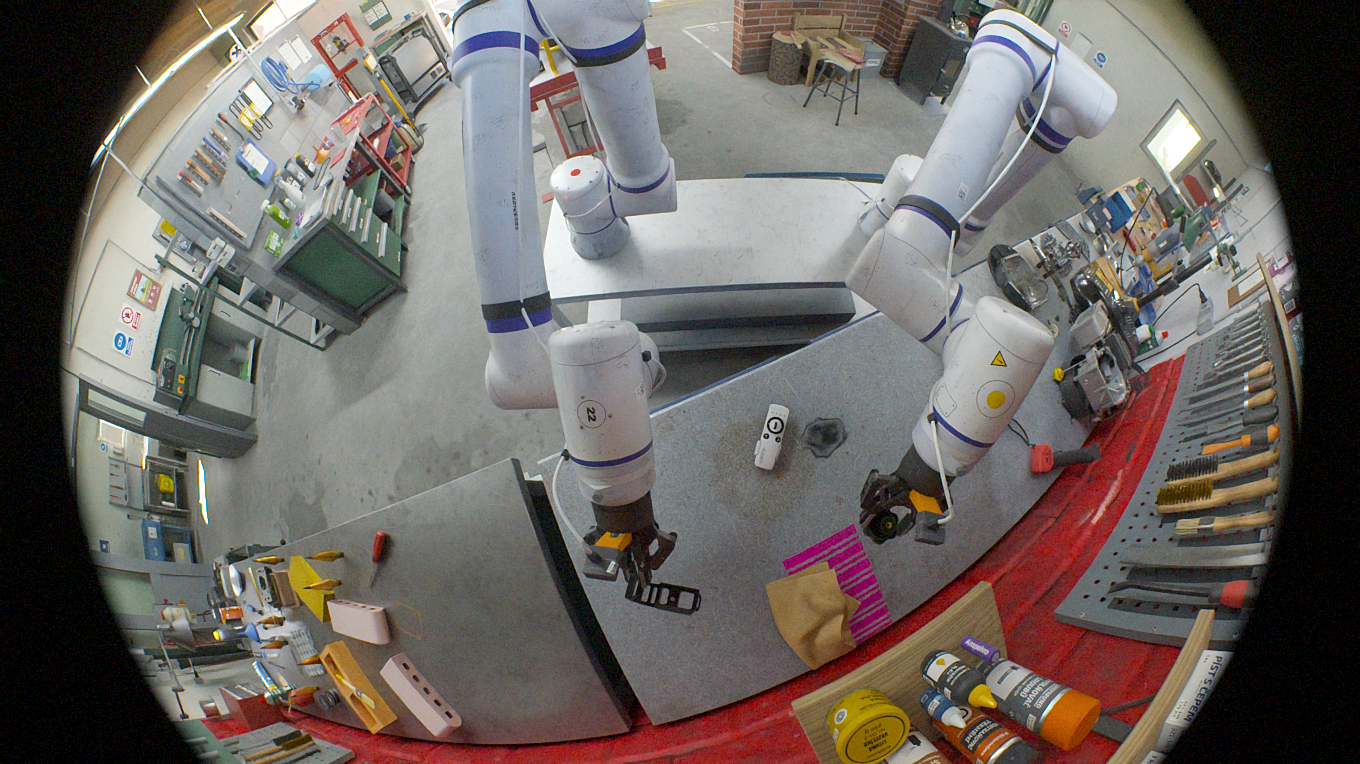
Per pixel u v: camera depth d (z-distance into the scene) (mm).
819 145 2172
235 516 1492
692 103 2377
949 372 324
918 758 176
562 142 1958
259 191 990
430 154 2482
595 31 352
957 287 369
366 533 681
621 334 343
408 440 1675
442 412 1716
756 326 1529
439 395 1748
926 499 360
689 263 1061
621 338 342
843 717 246
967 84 330
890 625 600
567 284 1063
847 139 2194
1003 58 275
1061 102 275
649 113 581
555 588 645
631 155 676
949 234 364
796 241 1069
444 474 1609
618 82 464
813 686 522
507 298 424
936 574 598
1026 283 776
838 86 2446
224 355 1672
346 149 1380
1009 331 246
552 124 2405
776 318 1454
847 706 258
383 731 466
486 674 573
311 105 1396
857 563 626
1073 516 461
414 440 1674
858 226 1081
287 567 630
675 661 587
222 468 1645
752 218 1104
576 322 1828
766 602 619
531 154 407
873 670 287
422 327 1892
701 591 635
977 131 321
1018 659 272
